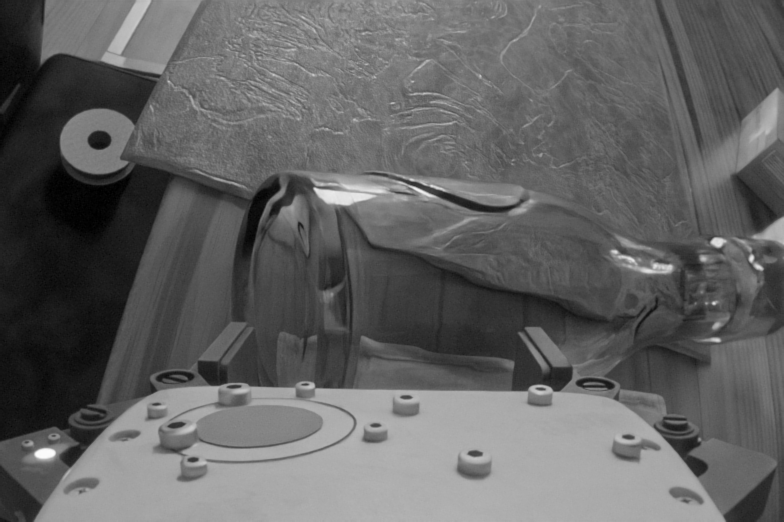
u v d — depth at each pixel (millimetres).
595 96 399
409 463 89
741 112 490
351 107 311
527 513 75
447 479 84
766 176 419
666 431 134
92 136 566
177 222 248
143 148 258
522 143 347
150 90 636
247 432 100
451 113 336
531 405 118
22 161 537
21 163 536
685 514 77
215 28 304
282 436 98
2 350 459
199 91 281
